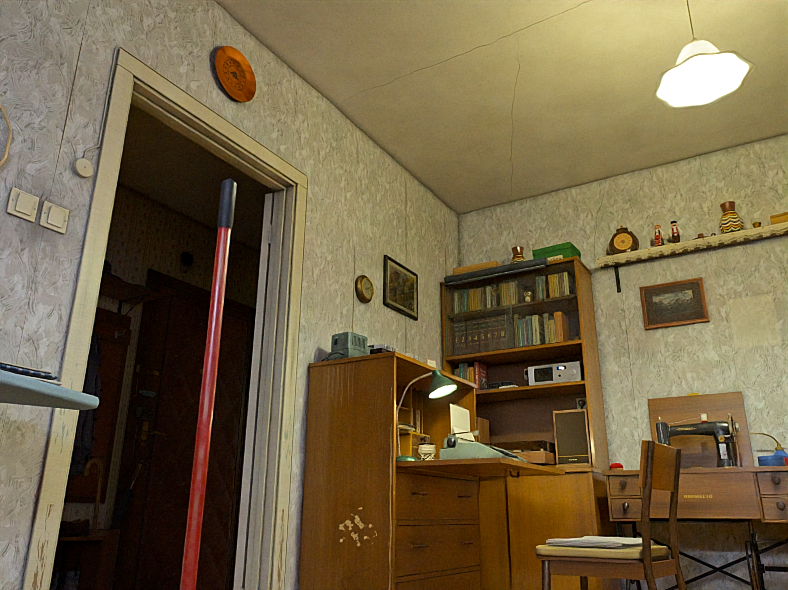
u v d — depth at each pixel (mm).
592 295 3908
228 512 4531
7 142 1820
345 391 2700
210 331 1041
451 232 4459
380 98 3328
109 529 3513
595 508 3196
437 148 3777
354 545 2471
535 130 3593
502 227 4395
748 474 2851
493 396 3884
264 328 2816
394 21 2810
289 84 3078
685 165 3854
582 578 2563
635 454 3542
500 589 3338
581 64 3063
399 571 2395
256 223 4771
